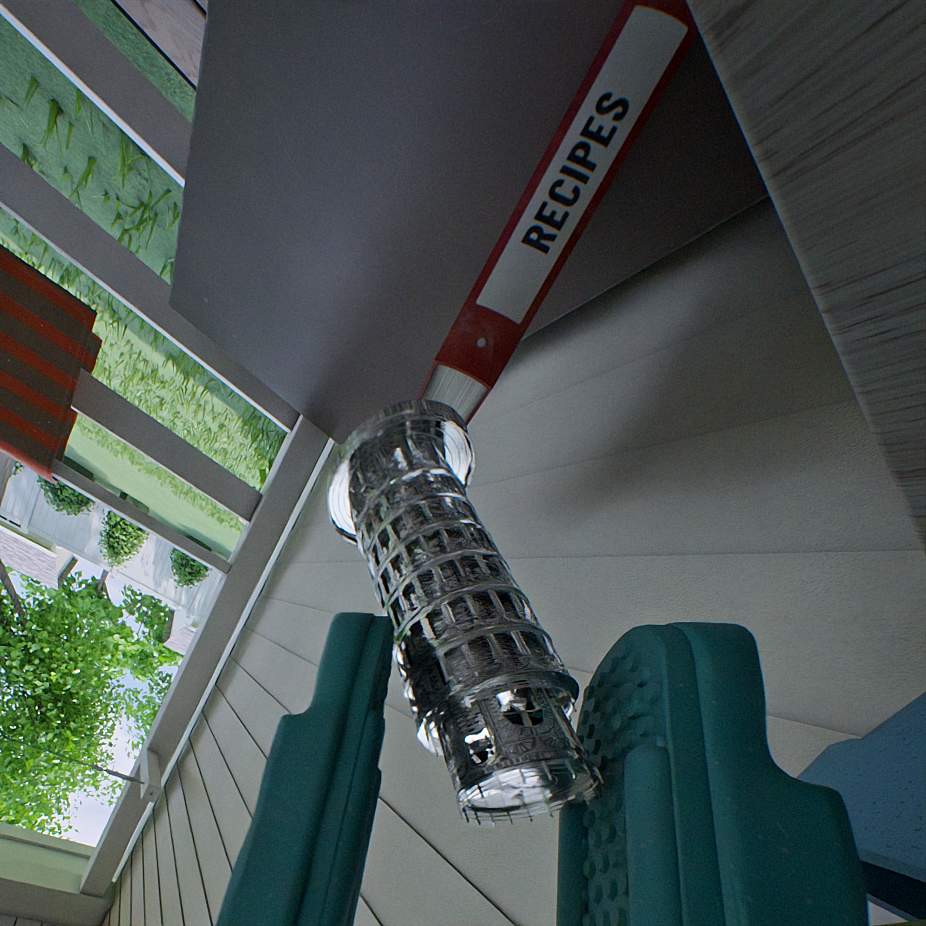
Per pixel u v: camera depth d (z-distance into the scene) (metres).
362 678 0.068
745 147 0.325
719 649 0.053
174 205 1.288
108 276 0.983
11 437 1.018
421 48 0.362
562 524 0.468
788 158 0.108
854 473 0.282
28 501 10.299
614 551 0.408
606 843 0.061
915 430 0.147
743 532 0.324
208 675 1.398
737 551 0.324
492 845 0.410
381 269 0.565
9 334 0.943
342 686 0.068
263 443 2.507
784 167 0.109
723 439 0.355
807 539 0.292
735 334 0.377
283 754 0.065
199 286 0.772
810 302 0.335
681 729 0.051
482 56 0.349
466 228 0.470
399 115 0.410
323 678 0.070
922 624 0.237
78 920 1.685
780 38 0.093
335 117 0.436
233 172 0.544
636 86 0.234
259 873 0.058
